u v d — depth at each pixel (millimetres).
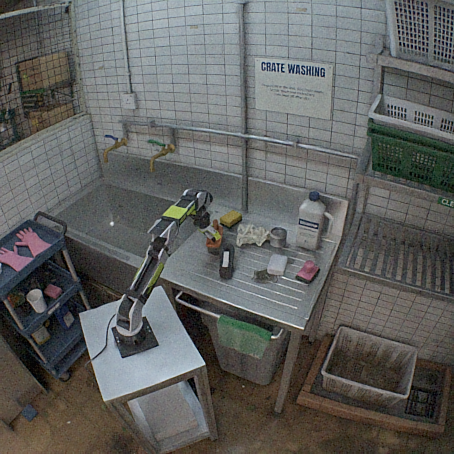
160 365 1031
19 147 1583
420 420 1375
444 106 1014
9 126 2547
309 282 1300
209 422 1322
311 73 1229
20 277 1342
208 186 1791
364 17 993
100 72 1754
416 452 1246
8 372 1362
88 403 1663
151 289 1113
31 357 1905
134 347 1075
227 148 1633
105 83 1781
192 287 1317
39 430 1450
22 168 1624
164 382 987
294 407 1645
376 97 1137
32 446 1346
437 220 1264
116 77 1719
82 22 1607
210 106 1550
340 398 1609
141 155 1945
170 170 1864
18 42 1966
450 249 1185
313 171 1472
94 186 2089
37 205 1787
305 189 1529
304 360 1913
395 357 1670
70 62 1823
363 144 1285
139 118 1801
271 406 1665
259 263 1427
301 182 1532
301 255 1456
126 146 1968
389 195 1337
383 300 1630
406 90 1069
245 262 1436
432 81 990
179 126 1654
